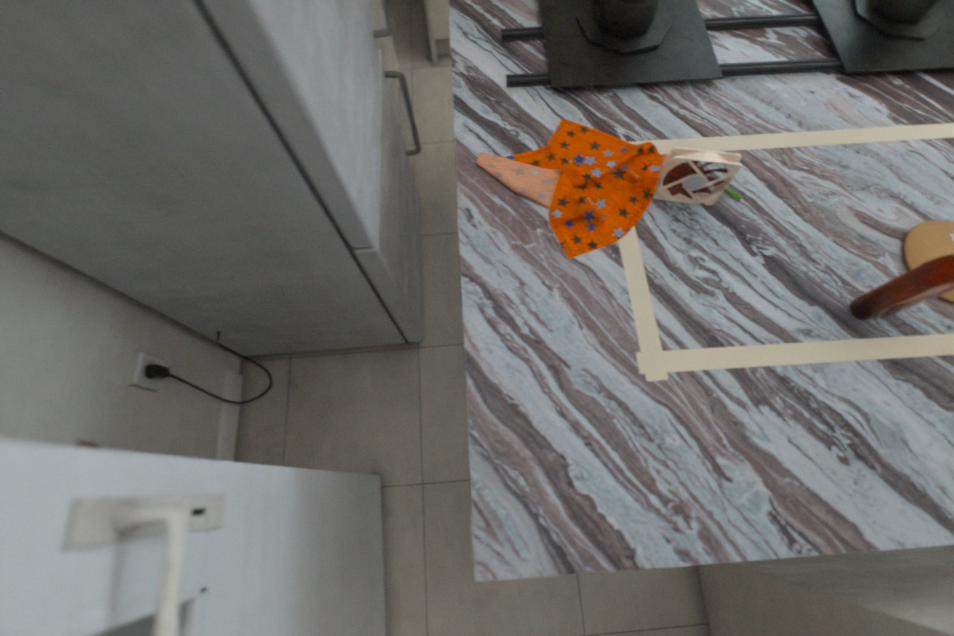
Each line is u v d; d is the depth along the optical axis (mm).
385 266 986
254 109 560
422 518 1354
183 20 450
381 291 1100
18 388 795
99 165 627
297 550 764
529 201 878
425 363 1524
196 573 506
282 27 501
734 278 812
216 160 637
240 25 459
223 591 551
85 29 449
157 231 787
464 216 868
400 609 1269
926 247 816
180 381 1224
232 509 590
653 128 938
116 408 1003
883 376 744
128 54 478
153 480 458
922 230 828
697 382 746
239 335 1302
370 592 1143
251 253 883
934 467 691
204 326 1216
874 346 762
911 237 824
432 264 1656
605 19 971
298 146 626
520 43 1033
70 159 611
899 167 893
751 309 790
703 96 968
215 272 942
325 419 1464
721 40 1028
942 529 660
